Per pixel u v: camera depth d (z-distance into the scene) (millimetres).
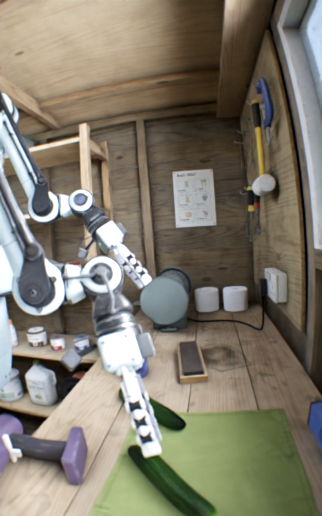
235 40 669
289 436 383
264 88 635
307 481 274
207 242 1396
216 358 745
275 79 618
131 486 316
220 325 1020
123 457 382
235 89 986
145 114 1366
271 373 616
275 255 869
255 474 314
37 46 899
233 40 670
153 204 1433
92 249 1139
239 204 1357
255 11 535
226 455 368
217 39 923
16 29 795
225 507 262
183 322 1018
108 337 360
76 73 1083
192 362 680
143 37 916
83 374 1336
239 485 298
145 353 374
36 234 1565
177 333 980
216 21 835
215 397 550
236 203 1359
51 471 340
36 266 359
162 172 1414
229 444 394
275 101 659
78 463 327
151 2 757
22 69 1007
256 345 797
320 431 350
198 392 578
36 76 1065
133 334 375
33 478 319
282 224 760
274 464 326
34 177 655
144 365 634
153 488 311
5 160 1227
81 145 1123
